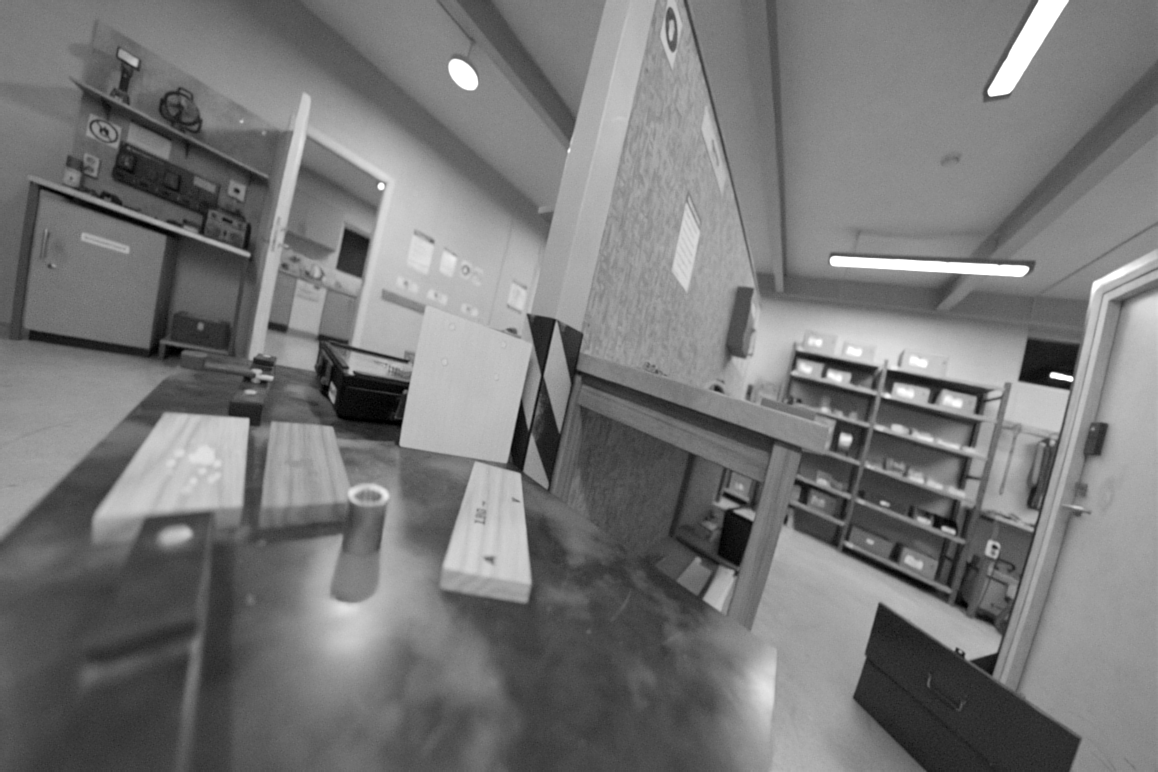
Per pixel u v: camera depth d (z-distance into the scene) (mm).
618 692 238
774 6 1543
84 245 1612
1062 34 1181
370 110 2967
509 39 2249
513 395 672
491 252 4525
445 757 161
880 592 2416
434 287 3961
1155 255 1135
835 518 3330
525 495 560
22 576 151
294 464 337
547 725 197
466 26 2013
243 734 136
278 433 388
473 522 373
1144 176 1490
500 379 650
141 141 1893
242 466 296
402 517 363
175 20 1891
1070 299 2507
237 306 2231
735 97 2147
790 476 462
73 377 1377
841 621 1761
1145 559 982
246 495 290
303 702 158
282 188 2054
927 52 1454
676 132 991
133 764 94
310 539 273
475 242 4285
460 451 627
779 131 2251
